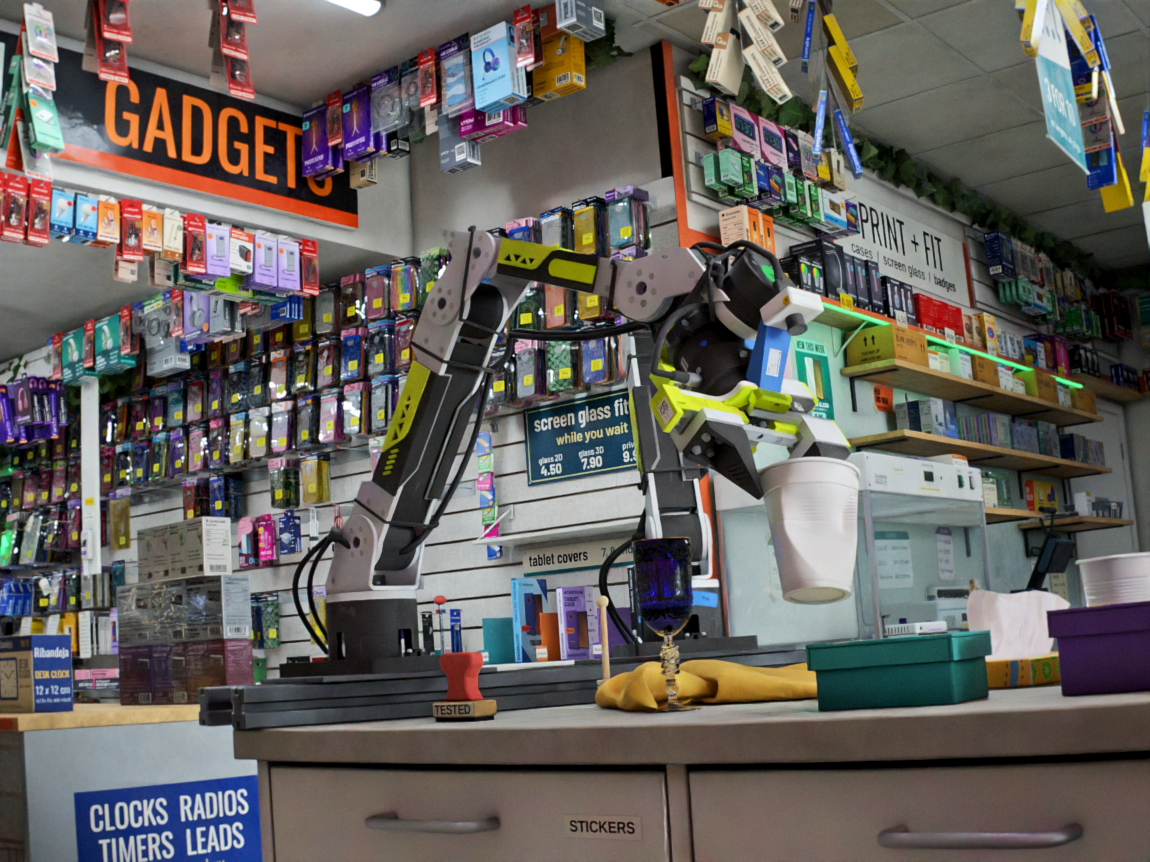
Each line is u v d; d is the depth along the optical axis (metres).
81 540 6.010
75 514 6.004
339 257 4.965
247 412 5.405
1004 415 6.146
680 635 1.590
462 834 1.139
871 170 5.402
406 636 1.424
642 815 1.027
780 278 1.120
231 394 5.363
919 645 0.954
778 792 0.956
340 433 4.979
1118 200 4.012
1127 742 0.786
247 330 5.405
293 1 3.959
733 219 4.354
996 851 0.851
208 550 2.667
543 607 4.440
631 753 1.013
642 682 1.197
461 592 4.755
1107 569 1.033
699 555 1.616
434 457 1.411
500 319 1.385
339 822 1.235
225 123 4.432
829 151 5.142
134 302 5.339
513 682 1.426
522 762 1.079
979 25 4.391
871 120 5.217
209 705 1.383
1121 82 4.905
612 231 4.226
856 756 0.899
